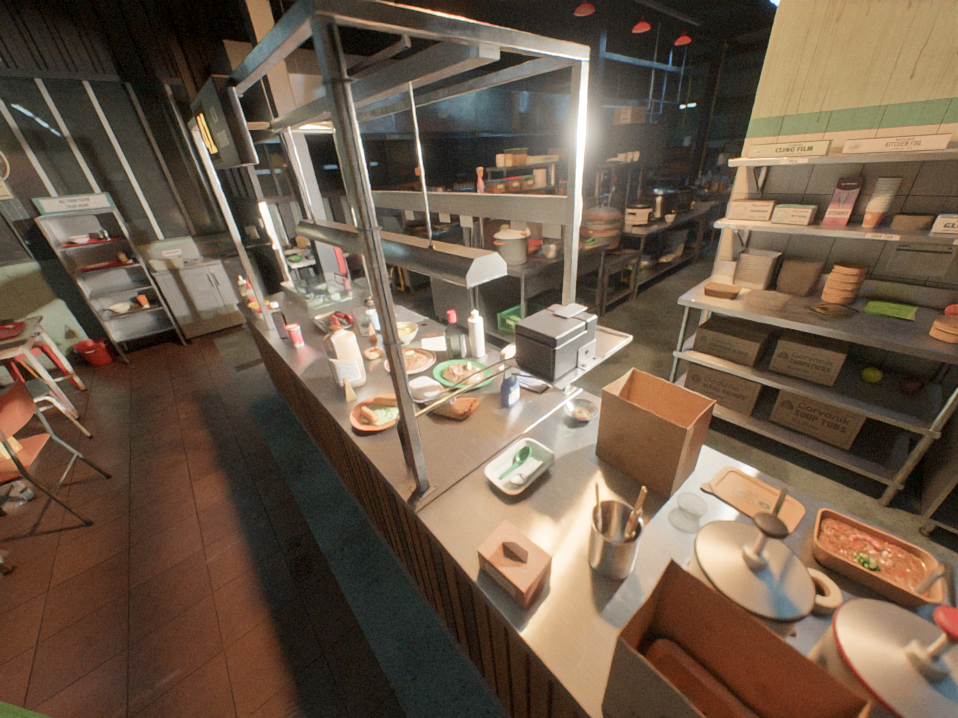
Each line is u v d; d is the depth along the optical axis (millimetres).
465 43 681
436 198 1546
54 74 3220
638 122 4805
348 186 622
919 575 684
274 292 4625
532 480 952
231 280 4154
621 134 4646
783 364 2006
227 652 1439
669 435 832
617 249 4143
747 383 2153
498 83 1078
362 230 641
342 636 1462
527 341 947
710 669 565
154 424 2829
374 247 659
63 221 3494
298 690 1319
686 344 2393
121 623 1561
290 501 2079
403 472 1046
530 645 657
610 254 4095
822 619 663
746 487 921
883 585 675
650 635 656
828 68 1788
